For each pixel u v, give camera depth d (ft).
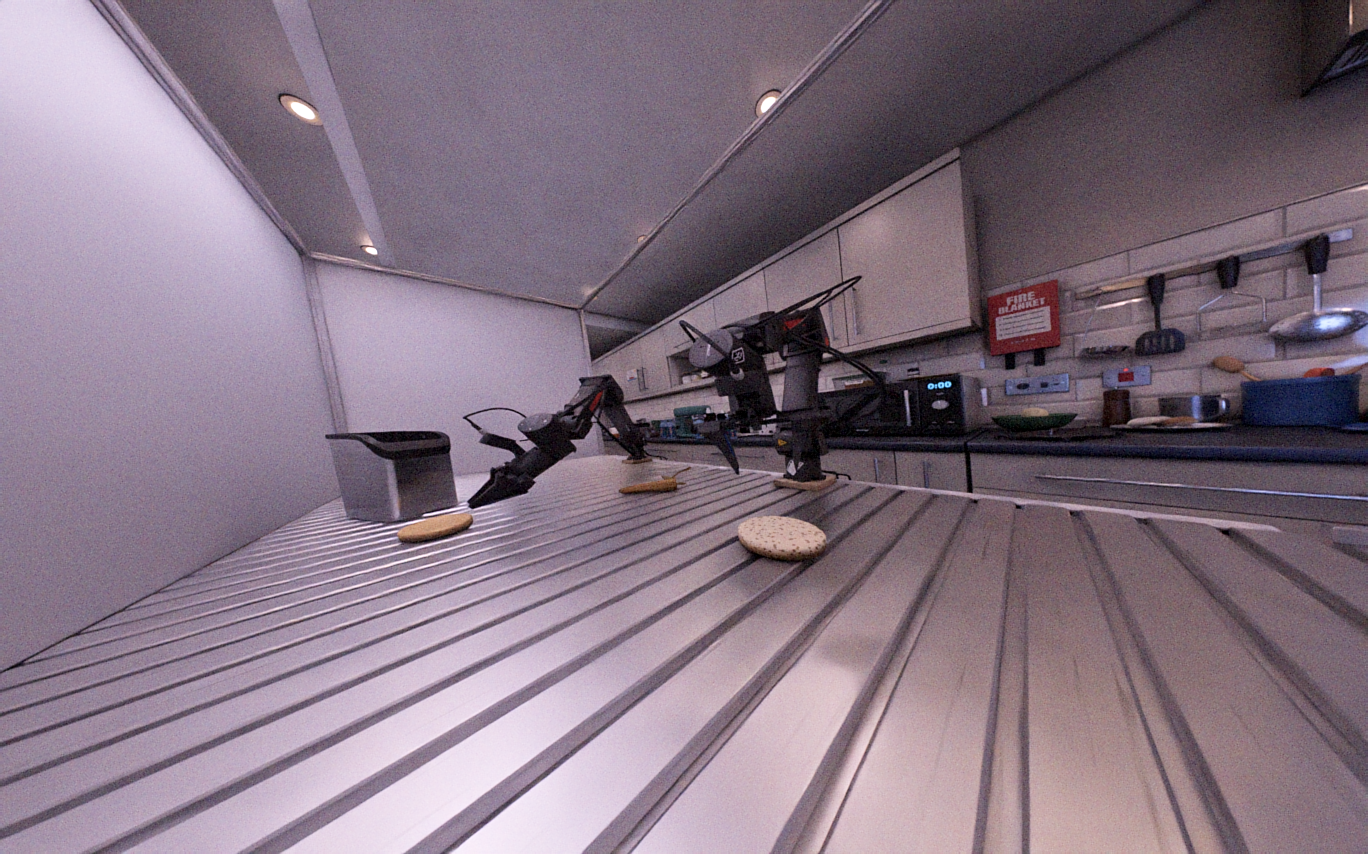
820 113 3.223
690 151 3.563
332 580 0.958
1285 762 0.329
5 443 0.698
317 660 0.603
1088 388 3.259
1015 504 1.208
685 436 6.738
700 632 0.597
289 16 1.213
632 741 0.402
